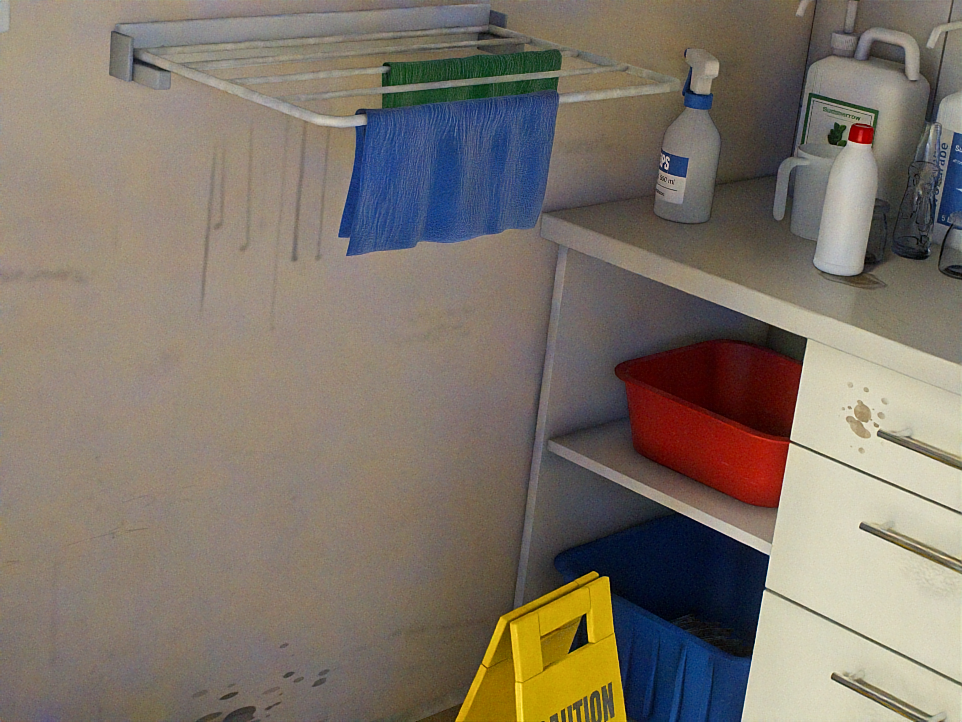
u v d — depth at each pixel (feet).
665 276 8.848
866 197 8.730
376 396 8.989
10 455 7.625
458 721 7.708
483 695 7.707
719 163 10.282
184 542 8.426
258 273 8.239
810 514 8.591
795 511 8.648
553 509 10.035
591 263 9.622
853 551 8.458
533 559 10.049
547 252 9.524
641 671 9.729
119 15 7.339
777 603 8.808
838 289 8.654
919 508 8.177
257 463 8.586
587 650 7.821
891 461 8.239
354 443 8.984
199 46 7.533
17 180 7.250
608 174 9.665
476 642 10.105
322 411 8.770
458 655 10.032
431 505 9.508
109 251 7.652
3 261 7.319
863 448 8.331
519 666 7.482
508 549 10.048
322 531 9.018
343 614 9.304
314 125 8.199
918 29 10.004
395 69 7.527
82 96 7.336
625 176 9.764
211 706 8.865
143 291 7.834
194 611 8.599
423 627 9.760
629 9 9.385
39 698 8.124
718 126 10.175
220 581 8.654
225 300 8.156
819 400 8.454
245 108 7.908
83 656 8.223
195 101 7.718
